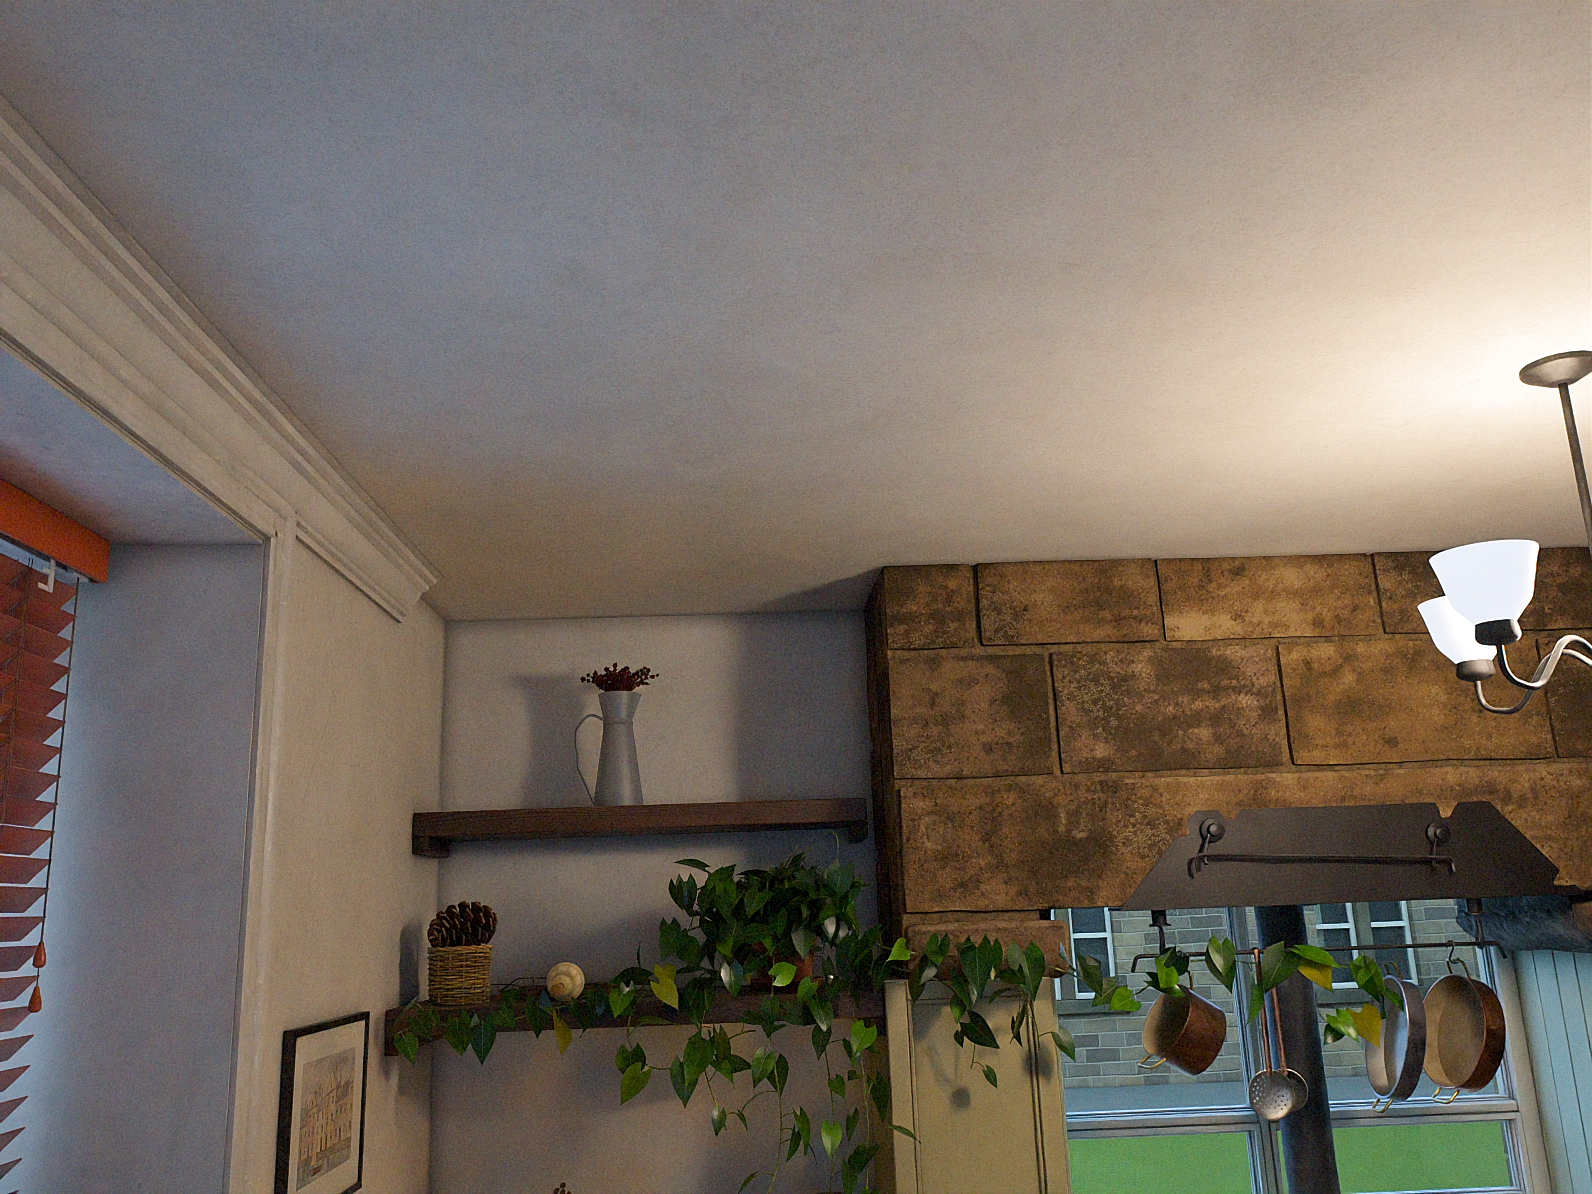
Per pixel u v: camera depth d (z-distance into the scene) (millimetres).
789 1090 3087
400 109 1237
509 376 1852
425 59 1167
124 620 2034
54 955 1905
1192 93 1258
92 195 1359
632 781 3064
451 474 2246
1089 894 2779
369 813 2623
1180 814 2825
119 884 1937
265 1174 2015
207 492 1862
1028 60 1200
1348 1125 3240
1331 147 1358
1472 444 2286
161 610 2043
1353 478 2450
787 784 3266
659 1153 3045
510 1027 2688
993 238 1518
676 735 3288
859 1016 2714
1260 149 1357
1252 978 2749
